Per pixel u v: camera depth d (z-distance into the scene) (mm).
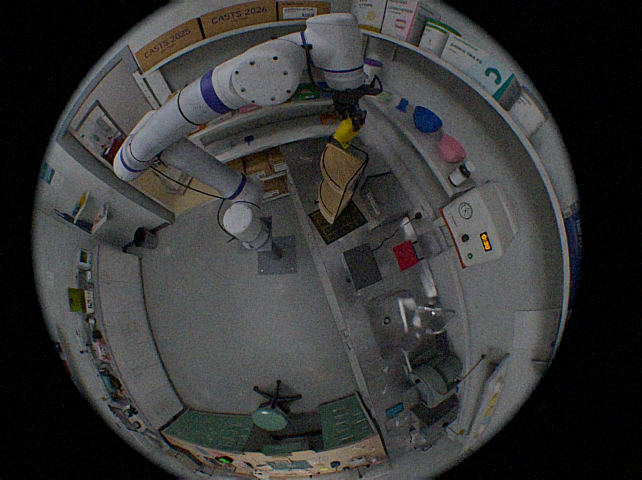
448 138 382
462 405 317
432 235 627
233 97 175
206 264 1749
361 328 773
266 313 1612
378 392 641
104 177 654
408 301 866
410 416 532
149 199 1407
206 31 195
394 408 577
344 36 130
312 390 1342
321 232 919
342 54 174
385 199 763
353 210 959
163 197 2034
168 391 1006
